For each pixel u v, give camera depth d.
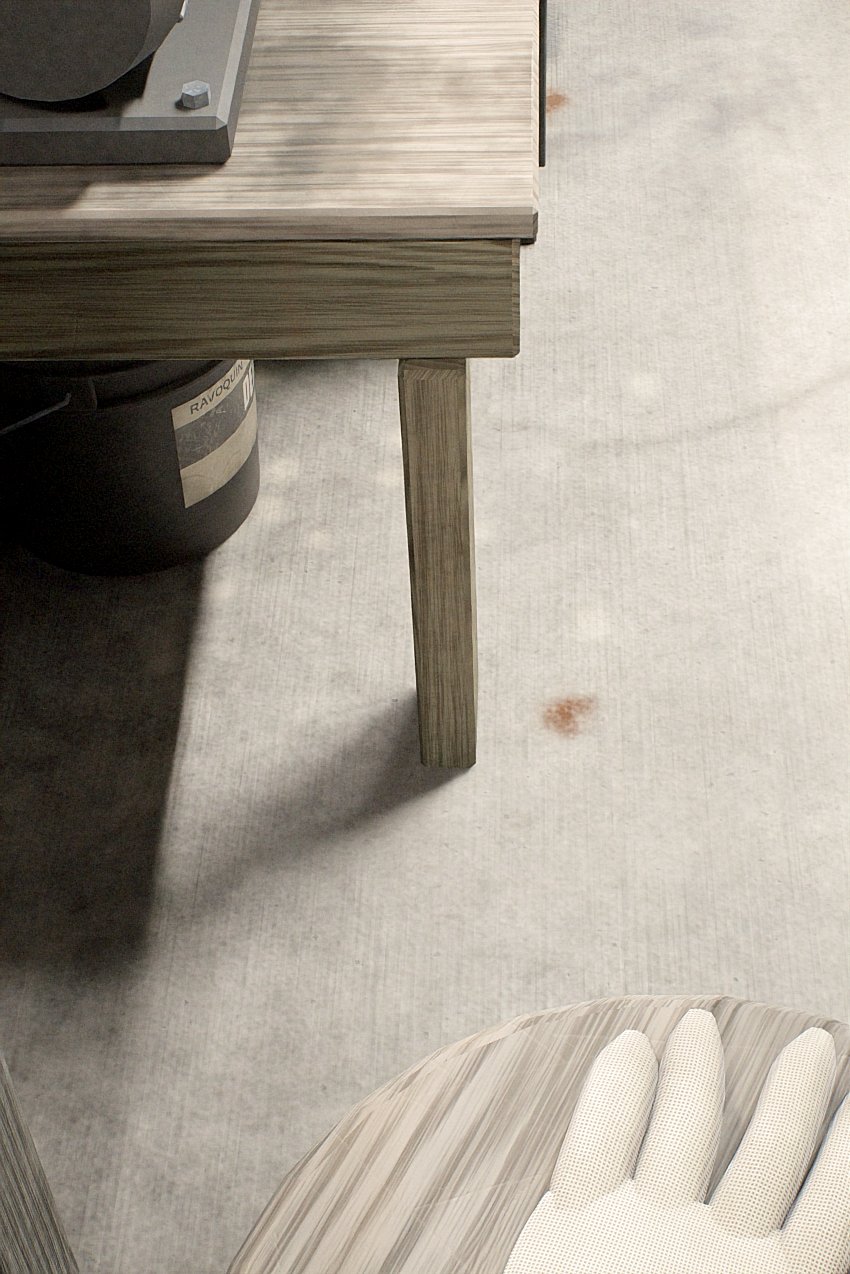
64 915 1.297
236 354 1.125
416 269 1.077
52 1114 1.196
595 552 1.514
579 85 1.977
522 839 1.326
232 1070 1.212
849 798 1.339
